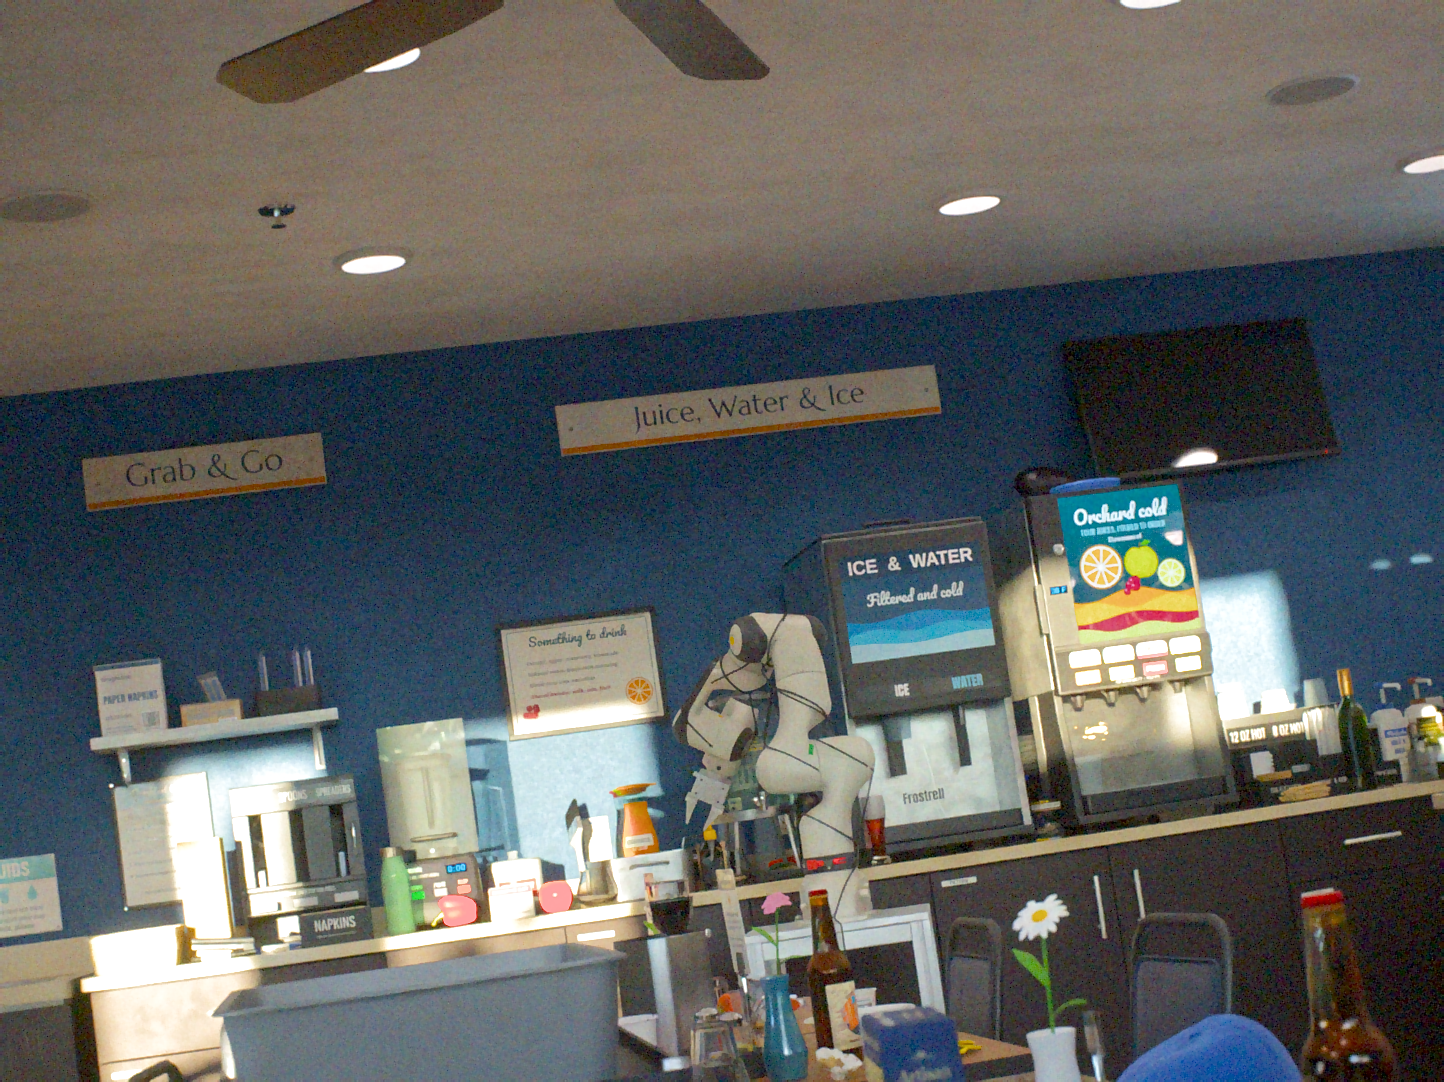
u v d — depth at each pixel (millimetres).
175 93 3973
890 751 5757
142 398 6090
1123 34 4384
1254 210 5955
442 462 6183
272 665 6041
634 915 5435
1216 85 4799
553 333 6247
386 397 6186
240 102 4069
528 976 2056
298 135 4296
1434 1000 5671
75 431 6052
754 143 4767
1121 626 5708
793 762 4929
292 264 5180
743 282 5973
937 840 5596
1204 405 6429
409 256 5199
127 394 6086
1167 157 5320
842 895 4827
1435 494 6591
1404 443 6599
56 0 3485
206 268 5107
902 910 4952
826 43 4207
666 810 6137
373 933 5669
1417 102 5131
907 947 5498
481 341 6218
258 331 5749
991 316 6469
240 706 5866
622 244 5424
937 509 6365
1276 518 6508
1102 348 6454
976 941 5524
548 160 4682
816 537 6304
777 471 6314
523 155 4625
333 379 6172
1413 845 5721
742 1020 3105
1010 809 5641
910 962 5494
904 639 5651
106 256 4896
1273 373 6490
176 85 3934
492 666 6125
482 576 6155
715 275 5856
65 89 3870
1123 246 6162
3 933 5836
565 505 6215
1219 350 6495
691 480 6276
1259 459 6392
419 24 3166
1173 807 5661
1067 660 5676
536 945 5371
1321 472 6548
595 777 6122
